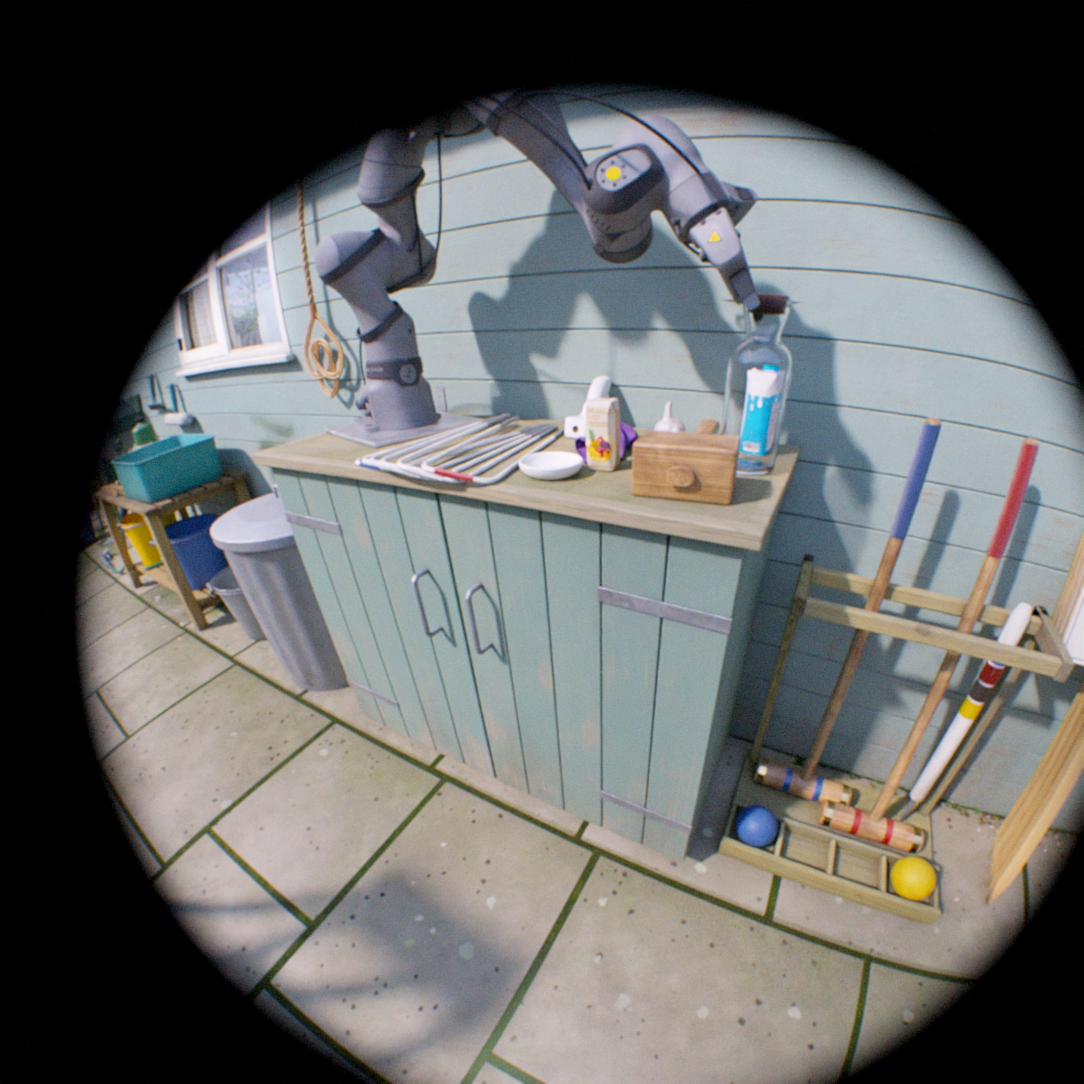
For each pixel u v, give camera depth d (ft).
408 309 3.540
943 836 3.330
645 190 1.755
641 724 2.582
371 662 3.659
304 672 4.598
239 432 5.493
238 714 4.451
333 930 2.792
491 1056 2.245
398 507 2.581
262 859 3.172
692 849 3.365
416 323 3.577
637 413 3.191
